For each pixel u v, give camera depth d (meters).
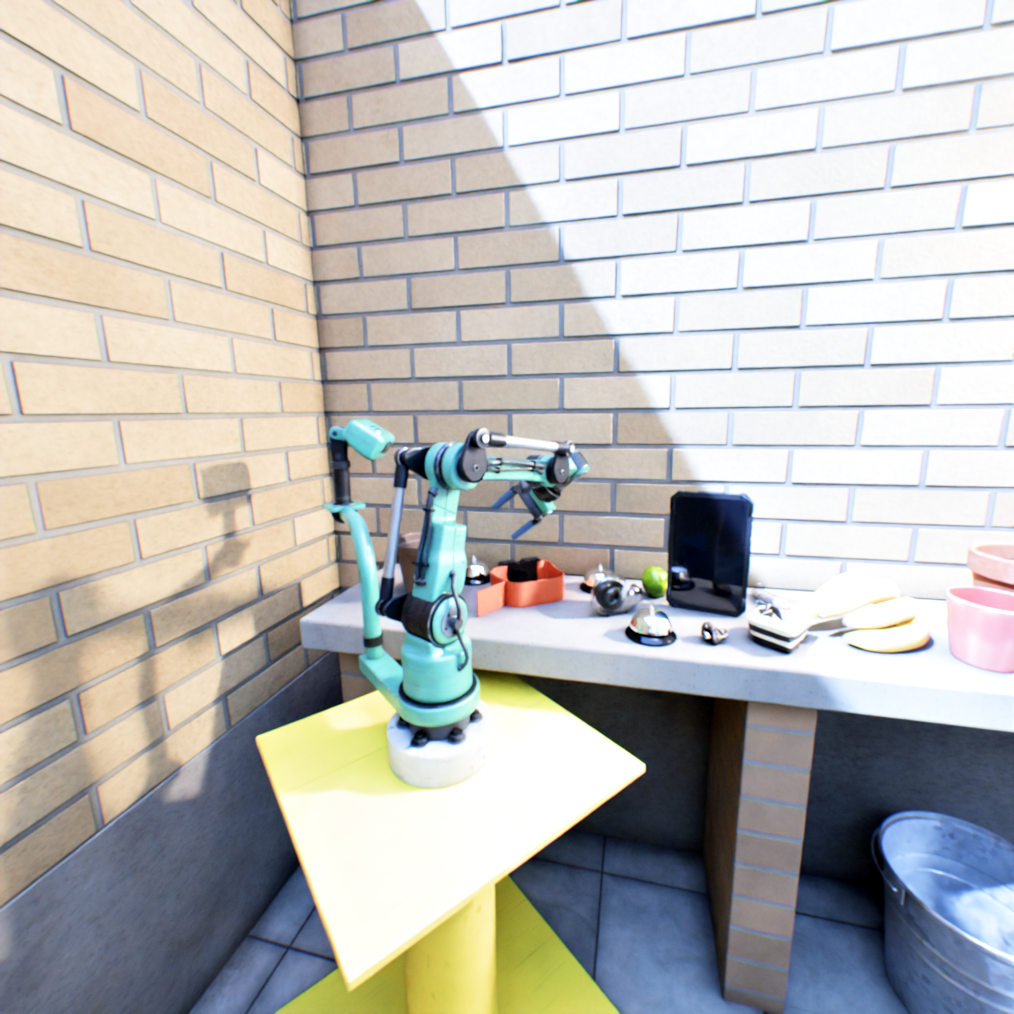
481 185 0.994
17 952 0.611
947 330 0.855
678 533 0.886
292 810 0.576
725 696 0.722
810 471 0.948
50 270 0.623
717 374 0.956
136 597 0.744
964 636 0.694
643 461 1.019
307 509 1.130
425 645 0.607
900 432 0.900
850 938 0.965
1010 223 0.811
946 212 0.826
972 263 0.830
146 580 0.759
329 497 1.206
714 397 0.964
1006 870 0.884
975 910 0.919
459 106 0.977
